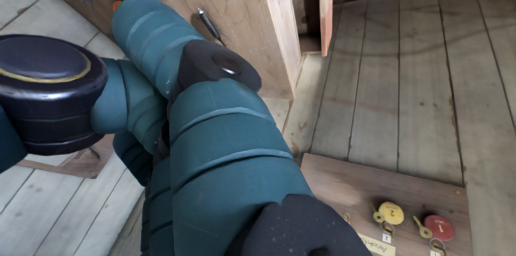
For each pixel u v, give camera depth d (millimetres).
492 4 646
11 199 495
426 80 607
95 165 623
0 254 484
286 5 432
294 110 758
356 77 720
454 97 547
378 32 792
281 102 807
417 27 726
